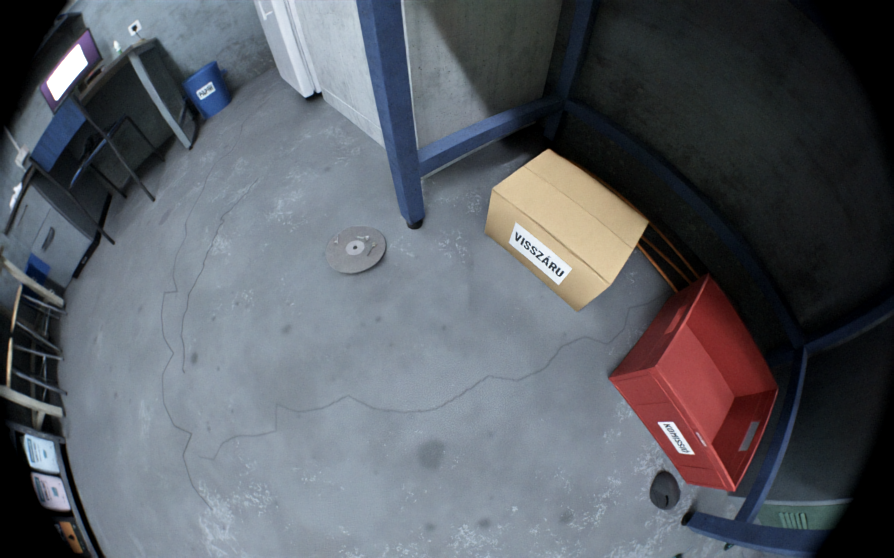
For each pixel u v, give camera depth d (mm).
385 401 503
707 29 243
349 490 416
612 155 730
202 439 428
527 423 478
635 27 389
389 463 446
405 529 380
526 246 574
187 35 747
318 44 688
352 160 814
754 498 173
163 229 738
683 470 359
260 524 351
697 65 331
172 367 504
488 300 597
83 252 638
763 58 168
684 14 261
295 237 683
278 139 913
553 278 570
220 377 507
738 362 403
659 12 307
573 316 575
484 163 792
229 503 362
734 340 404
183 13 598
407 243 665
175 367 505
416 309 590
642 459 416
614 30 440
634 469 408
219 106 1142
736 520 172
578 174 558
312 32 656
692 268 612
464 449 459
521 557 341
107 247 732
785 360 359
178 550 230
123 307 580
